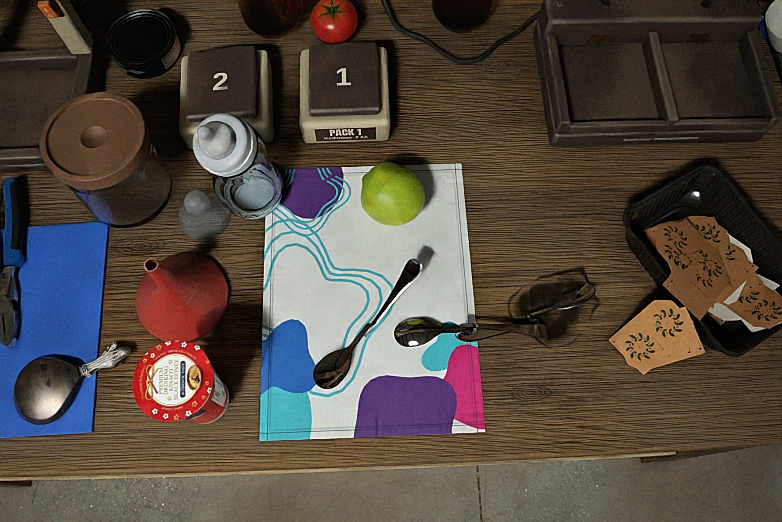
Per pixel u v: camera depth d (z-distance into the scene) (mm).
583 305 696
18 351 671
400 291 672
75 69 787
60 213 733
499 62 809
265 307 692
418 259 713
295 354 674
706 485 1462
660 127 729
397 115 780
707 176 709
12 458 636
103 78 799
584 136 742
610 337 684
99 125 638
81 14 753
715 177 705
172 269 659
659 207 719
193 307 661
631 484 1464
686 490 1459
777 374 670
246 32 824
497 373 670
